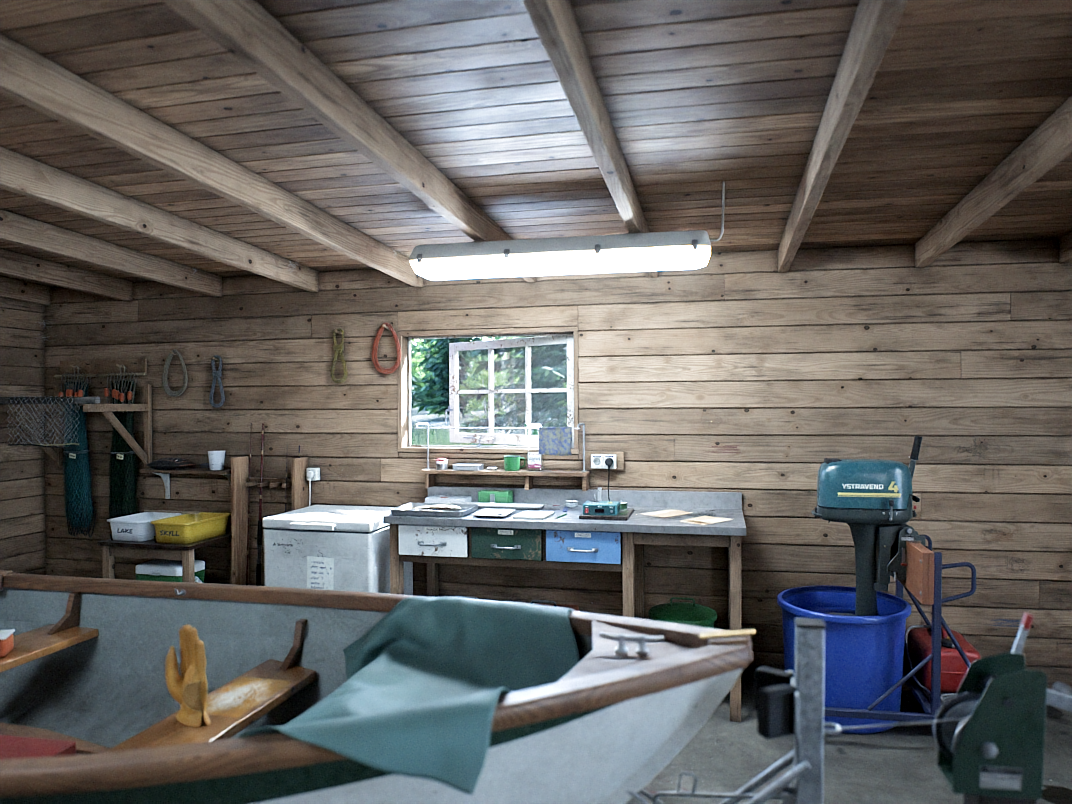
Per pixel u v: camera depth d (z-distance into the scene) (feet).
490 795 4.526
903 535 10.788
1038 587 11.759
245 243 12.285
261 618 7.984
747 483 12.782
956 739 4.441
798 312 12.589
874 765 9.578
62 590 8.782
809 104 6.982
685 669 4.533
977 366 11.966
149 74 6.378
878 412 12.310
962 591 12.014
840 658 10.501
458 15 5.493
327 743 3.936
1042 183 9.094
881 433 12.300
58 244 11.221
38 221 10.870
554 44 5.129
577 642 5.891
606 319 13.318
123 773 3.808
